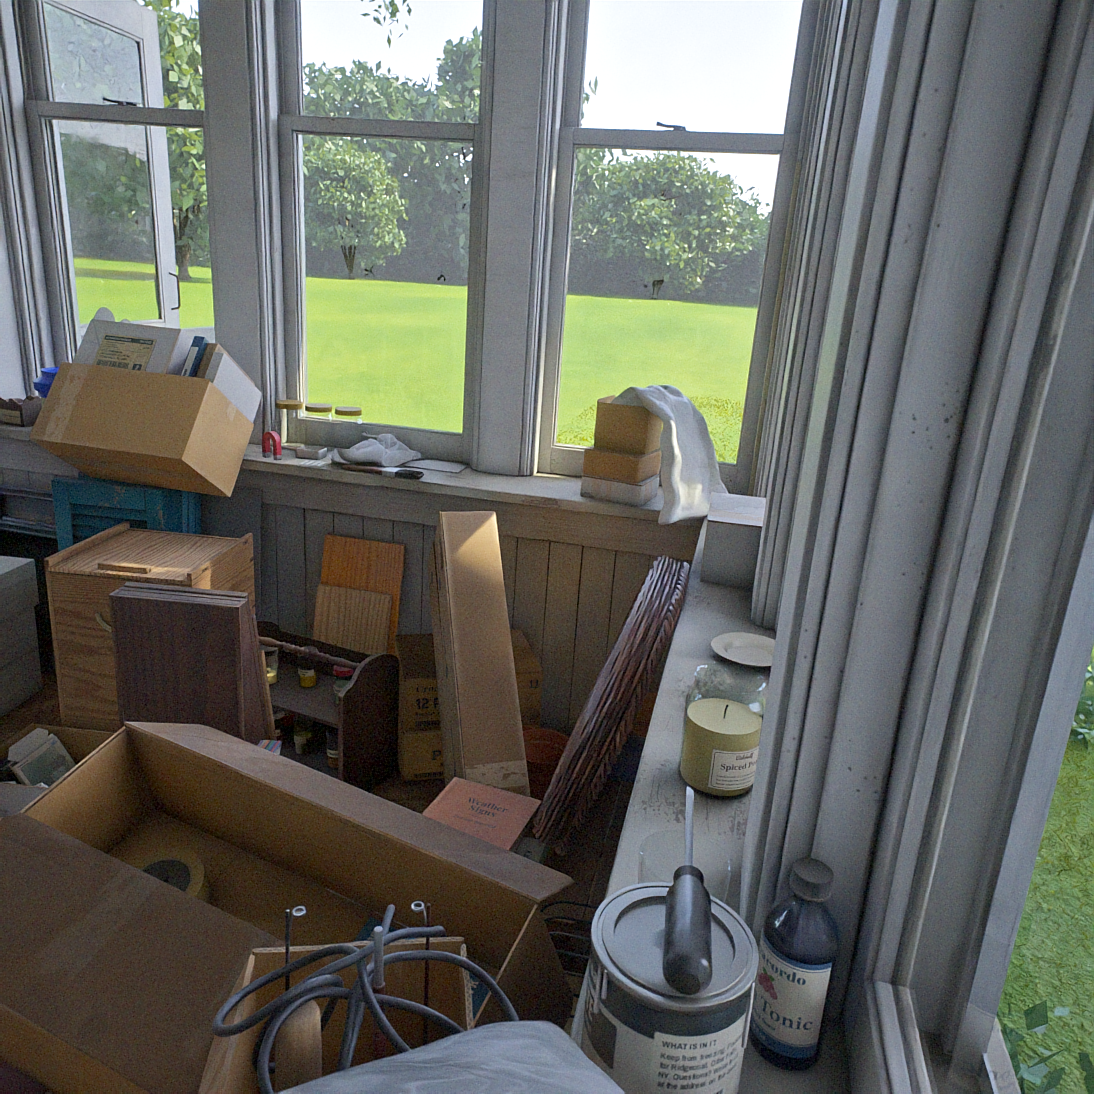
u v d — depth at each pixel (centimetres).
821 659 62.1
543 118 211.1
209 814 126.3
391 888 114.8
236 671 176.1
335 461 231.5
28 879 102.3
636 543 227.3
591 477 224.0
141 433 213.7
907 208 53.1
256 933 96.8
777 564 141.0
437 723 216.4
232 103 226.9
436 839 113.3
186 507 246.9
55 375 240.9
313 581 255.4
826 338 68.1
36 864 103.8
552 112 213.2
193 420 212.8
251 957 61.0
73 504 239.1
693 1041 54.1
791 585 68.5
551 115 213.4
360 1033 64.9
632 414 213.5
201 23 223.9
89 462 227.3
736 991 54.5
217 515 253.1
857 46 119.1
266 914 119.2
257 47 223.5
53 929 97.4
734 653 133.0
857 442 57.5
